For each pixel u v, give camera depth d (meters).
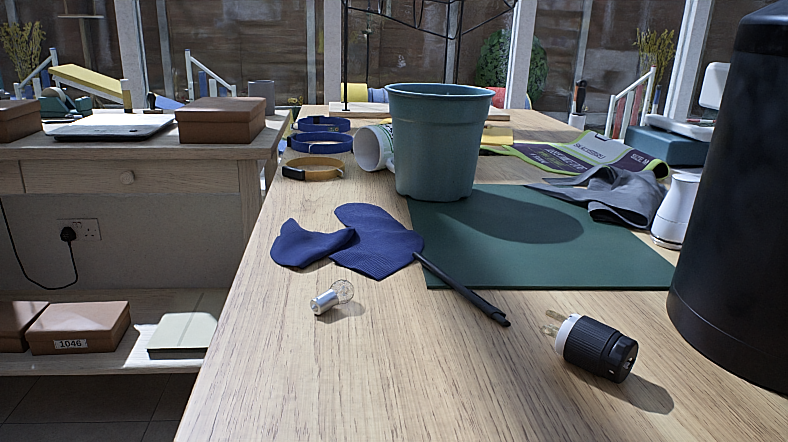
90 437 1.430
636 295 0.502
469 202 0.748
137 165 1.169
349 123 1.253
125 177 1.144
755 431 0.325
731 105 0.376
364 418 0.331
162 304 1.695
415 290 0.498
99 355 1.417
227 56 6.285
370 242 0.594
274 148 1.213
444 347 0.409
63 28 5.939
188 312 1.604
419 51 6.525
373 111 1.449
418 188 0.737
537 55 6.295
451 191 0.736
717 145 0.394
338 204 0.731
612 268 0.551
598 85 6.950
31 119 1.206
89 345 1.413
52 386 1.624
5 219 1.689
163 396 1.612
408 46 6.484
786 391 0.357
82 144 1.121
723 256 0.381
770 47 0.332
